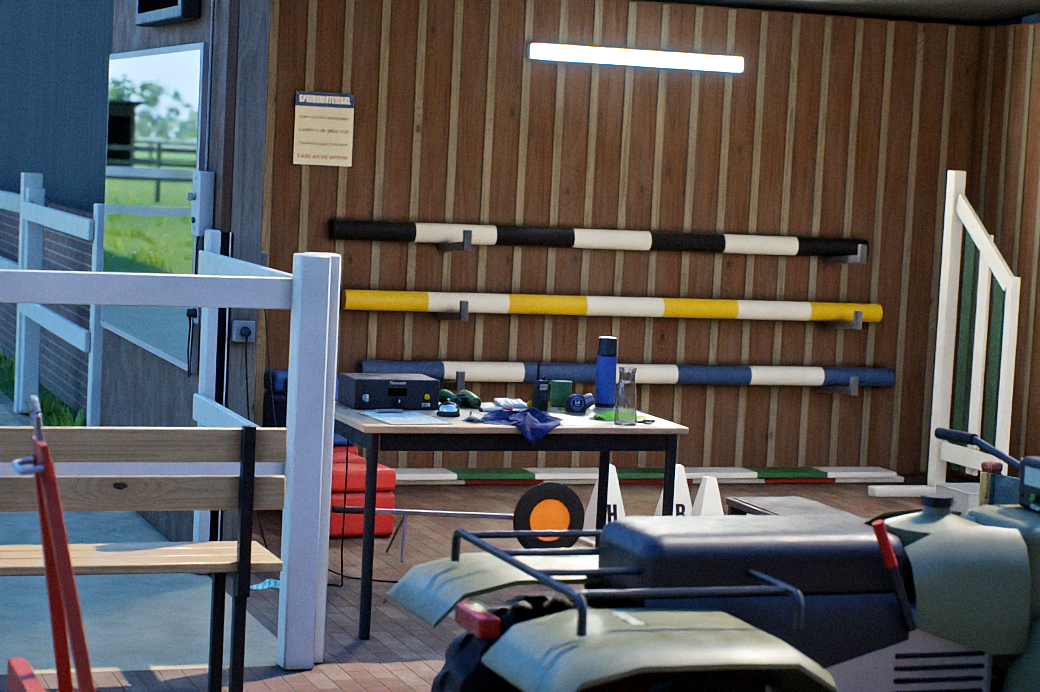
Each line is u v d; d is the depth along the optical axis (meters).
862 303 12.158
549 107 11.588
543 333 11.700
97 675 7.001
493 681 5.535
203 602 8.175
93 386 11.020
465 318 11.120
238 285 7.106
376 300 11.163
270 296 7.146
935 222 12.430
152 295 7.015
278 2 11.040
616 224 11.780
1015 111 12.070
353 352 11.356
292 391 7.134
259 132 8.587
